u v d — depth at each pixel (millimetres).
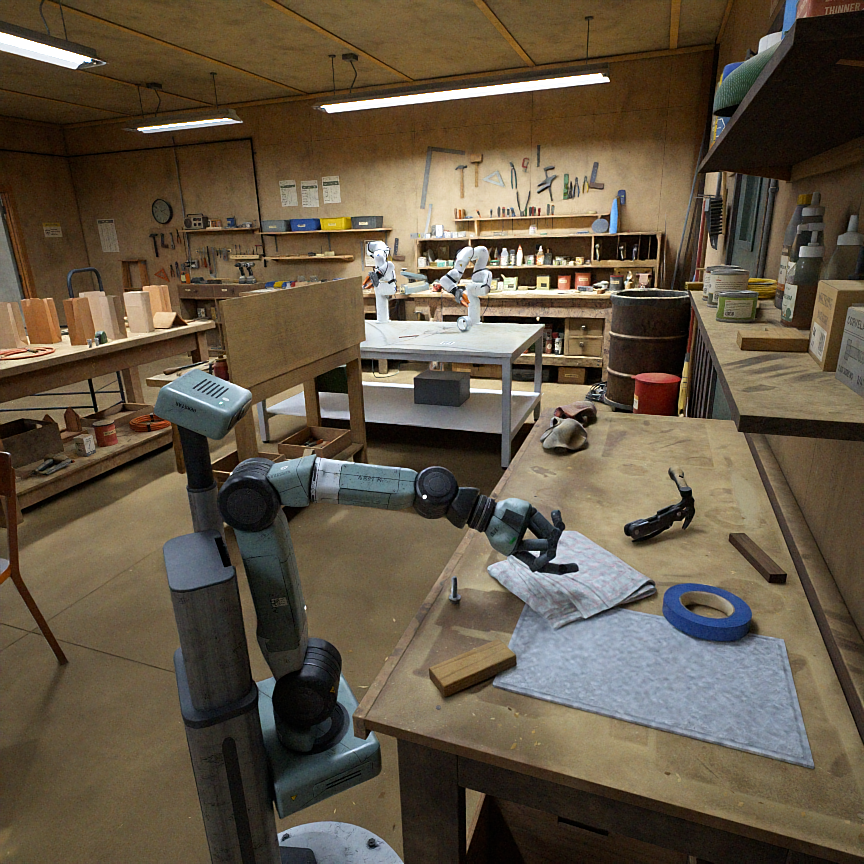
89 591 2642
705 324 1051
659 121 5384
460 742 751
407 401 4543
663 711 783
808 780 685
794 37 464
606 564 1066
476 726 774
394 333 4359
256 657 2195
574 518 1314
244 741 970
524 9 4137
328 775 1067
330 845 1365
